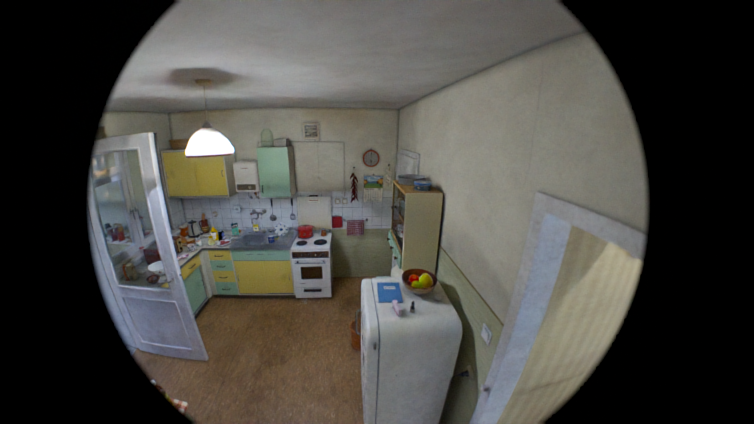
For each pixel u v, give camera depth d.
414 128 2.545
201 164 3.004
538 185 0.852
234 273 3.161
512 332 0.964
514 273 0.989
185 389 1.915
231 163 3.189
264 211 3.499
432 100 1.976
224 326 2.797
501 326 1.062
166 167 2.956
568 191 0.716
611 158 0.558
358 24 0.714
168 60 0.913
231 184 3.194
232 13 0.593
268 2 0.556
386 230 3.771
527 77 0.872
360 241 3.791
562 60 0.690
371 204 3.631
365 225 3.721
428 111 2.086
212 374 2.143
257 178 3.167
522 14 0.565
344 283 3.778
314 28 0.740
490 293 1.168
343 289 3.630
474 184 1.334
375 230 3.757
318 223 3.579
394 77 1.450
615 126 0.534
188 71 1.138
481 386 1.104
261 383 2.119
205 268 3.087
